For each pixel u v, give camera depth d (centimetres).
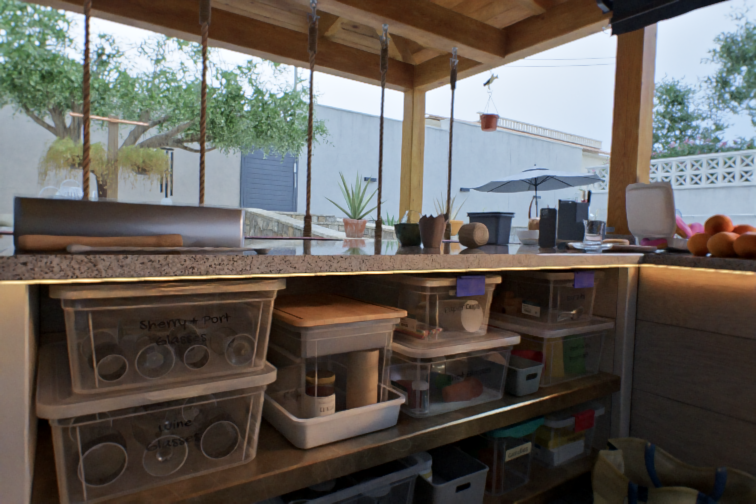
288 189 1001.1
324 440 89.7
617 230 232.9
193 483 75.3
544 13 268.6
